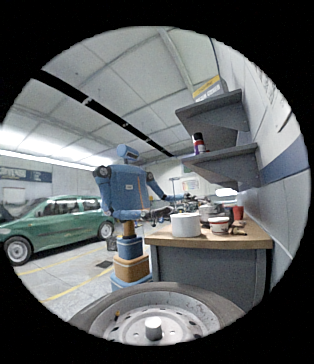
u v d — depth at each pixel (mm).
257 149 591
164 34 1657
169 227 986
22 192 5871
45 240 2762
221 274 593
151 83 2950
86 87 2840
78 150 6220
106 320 368
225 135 1054
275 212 454
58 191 7506
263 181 574
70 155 6693
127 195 1127
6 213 2512
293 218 301
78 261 2613
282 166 346
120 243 1152
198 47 2091
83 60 2170
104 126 4432
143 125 4714
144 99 3461
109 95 3190
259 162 595
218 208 830
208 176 1258
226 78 960
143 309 444
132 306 446
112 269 2226
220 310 343
